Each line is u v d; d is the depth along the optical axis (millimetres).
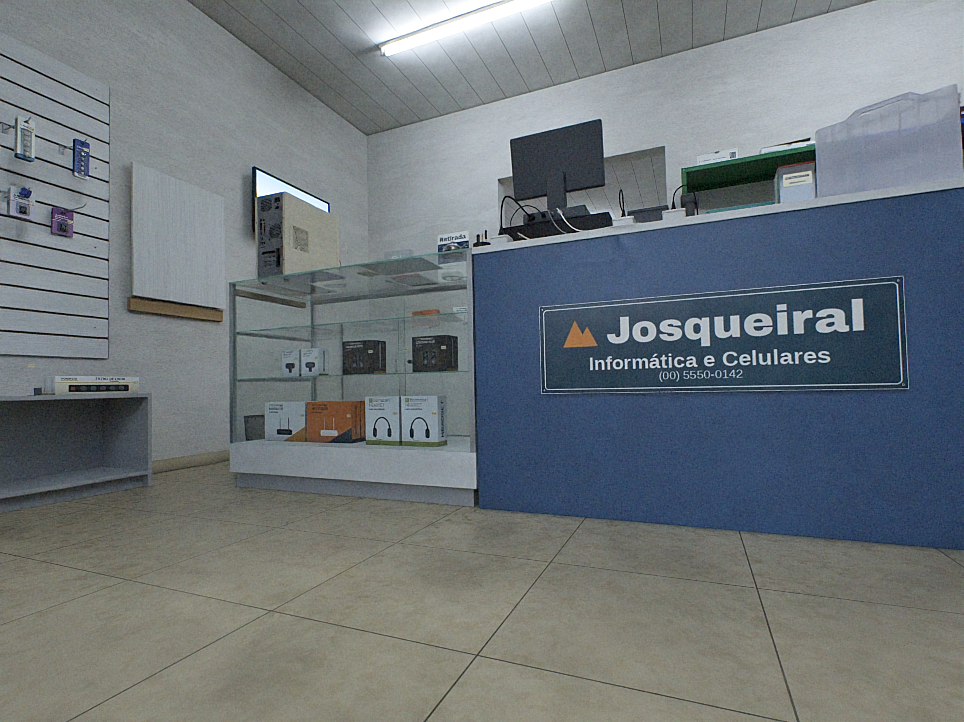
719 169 3135
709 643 822
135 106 2650
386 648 827
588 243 1630
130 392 2272
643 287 1558
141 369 2635
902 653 781
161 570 1212
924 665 747
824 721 629
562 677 735
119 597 1057
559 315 1656
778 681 715
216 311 3032
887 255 1313
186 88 2926
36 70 2236
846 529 1335
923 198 1285
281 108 3613
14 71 2160
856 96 3084
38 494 1949
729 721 633
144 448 2315
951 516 1249
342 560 1257
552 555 1262
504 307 1743
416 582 1105
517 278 1726
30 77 2213
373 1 2983
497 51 3452
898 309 1295
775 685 706
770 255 1421
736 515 1440
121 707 686
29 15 2231
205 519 1689
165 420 2746
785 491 1393
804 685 704
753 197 3298
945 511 1254
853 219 1344
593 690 703
